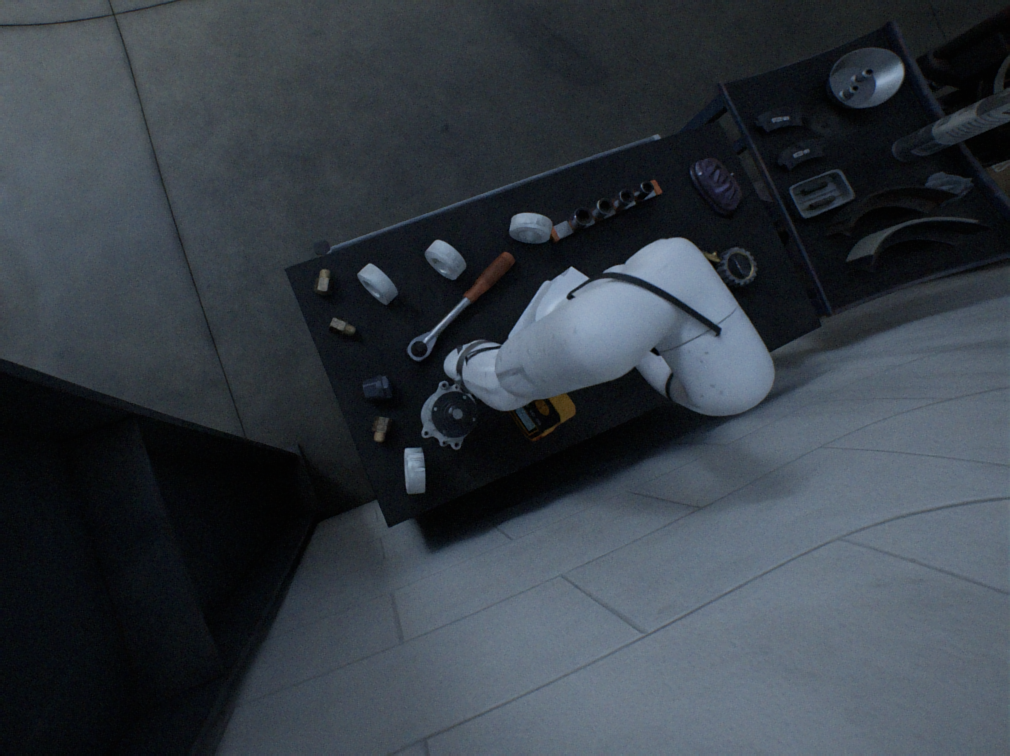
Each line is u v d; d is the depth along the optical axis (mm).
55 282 1790
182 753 427
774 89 1293
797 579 421
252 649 740
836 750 293
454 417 740
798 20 2339
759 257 988
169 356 1794
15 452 492
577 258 945
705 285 441
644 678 373
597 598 531
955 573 398
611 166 983
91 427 573
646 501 771
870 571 408
